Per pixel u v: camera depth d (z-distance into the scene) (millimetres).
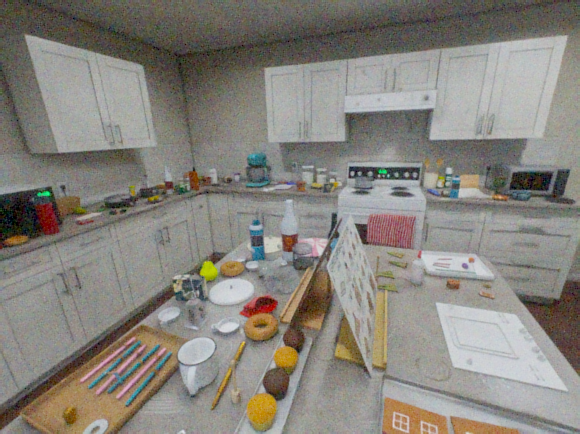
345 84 2522
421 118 2688
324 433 536
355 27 2581
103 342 2061
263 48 2968
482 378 645
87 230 1837
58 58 1853
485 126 2280
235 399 596
